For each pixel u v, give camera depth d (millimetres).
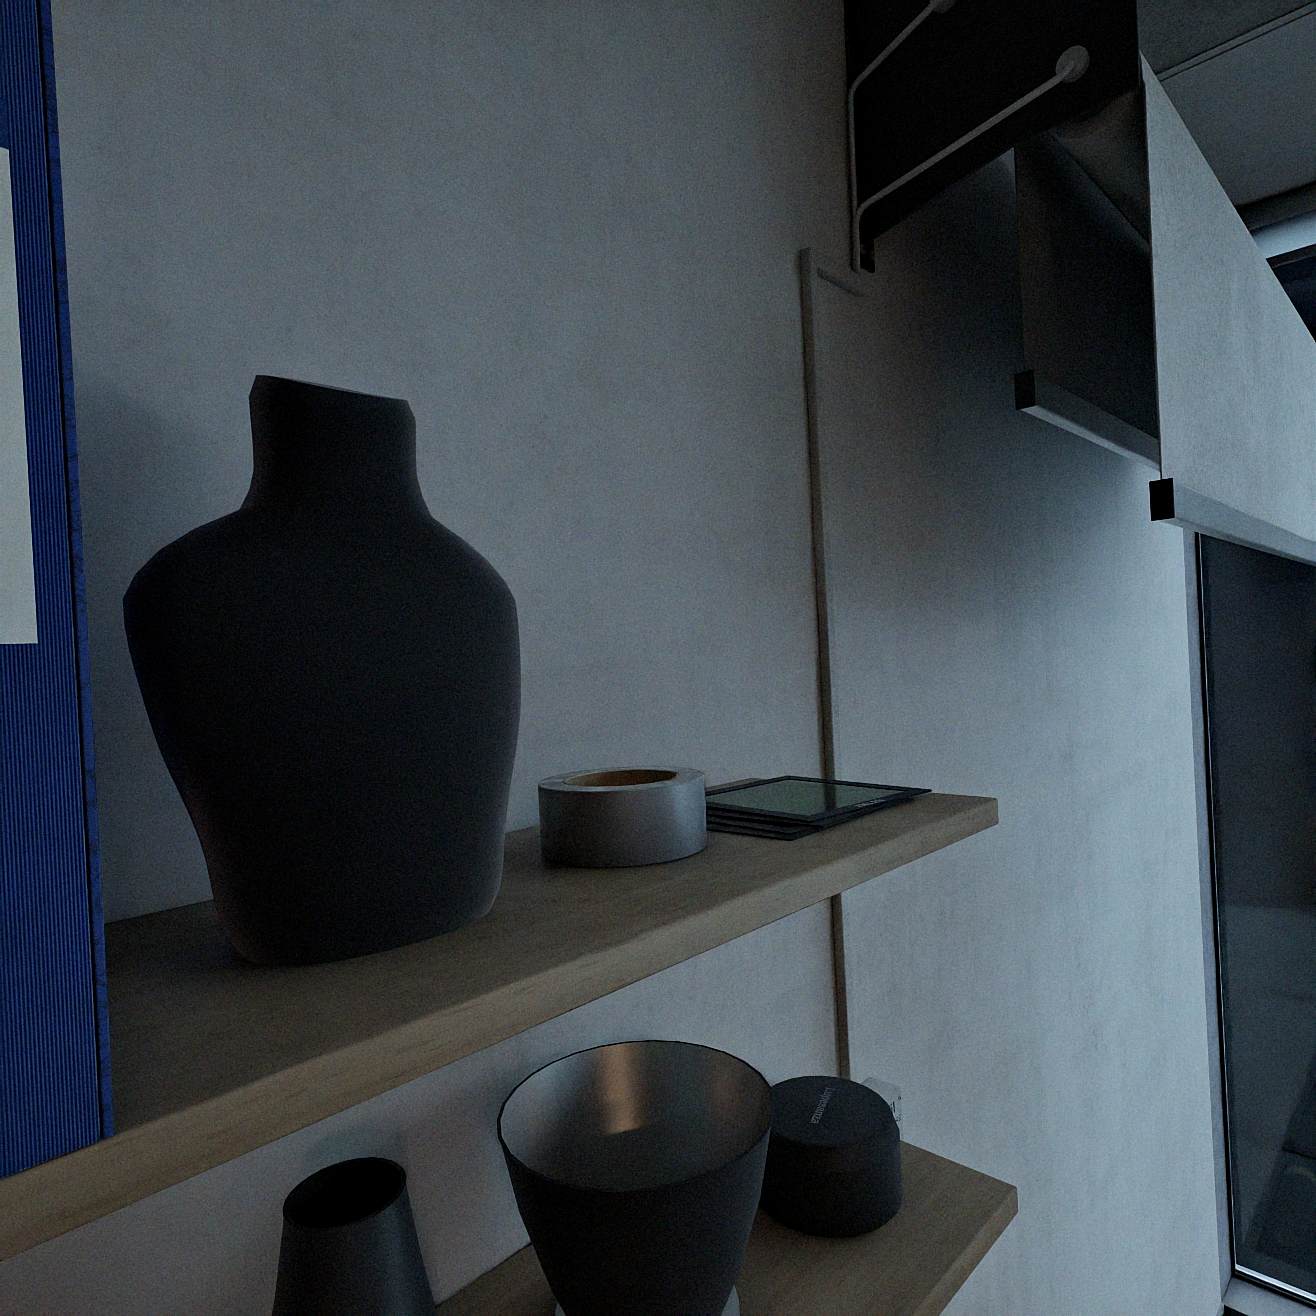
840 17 1053
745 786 776
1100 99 875
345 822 377
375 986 347
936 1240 635
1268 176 1909
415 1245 426
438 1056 318
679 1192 480
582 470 724
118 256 479
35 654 234
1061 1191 1454
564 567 706
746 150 905
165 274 496
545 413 697
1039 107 916
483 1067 634
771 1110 550
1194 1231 2060
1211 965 2278
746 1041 858
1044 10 909
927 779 1155
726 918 440
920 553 1161
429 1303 426
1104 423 1157
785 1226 658
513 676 468
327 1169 442
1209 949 2268
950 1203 676
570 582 710
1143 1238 1771
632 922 414
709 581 839
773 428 925
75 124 467
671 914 423
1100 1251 1582
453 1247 611
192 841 497
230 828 368
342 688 389
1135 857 1822
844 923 969
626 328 767
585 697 718
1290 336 1564
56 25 462
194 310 507
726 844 571
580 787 543
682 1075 647
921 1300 578
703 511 836
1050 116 909
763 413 912
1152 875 1909
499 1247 639
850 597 1028
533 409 688
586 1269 493
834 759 966
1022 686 1405
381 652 407
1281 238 2019
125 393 479
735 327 882
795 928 924
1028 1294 1339
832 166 1029
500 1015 338
